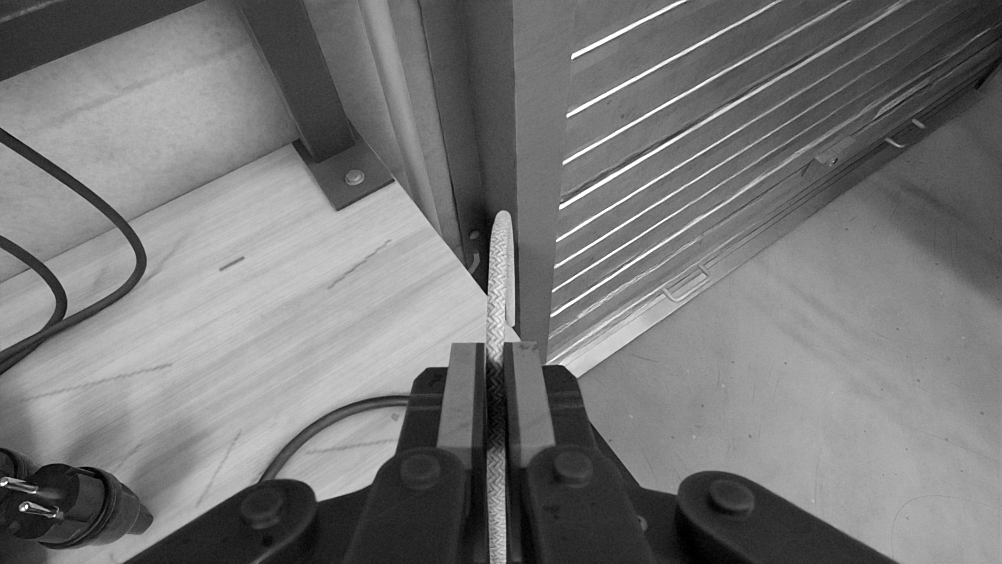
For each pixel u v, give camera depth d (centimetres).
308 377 38.1
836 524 111.8
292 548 6.2
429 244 43.2
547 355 118.8
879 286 138.6
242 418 36.8
